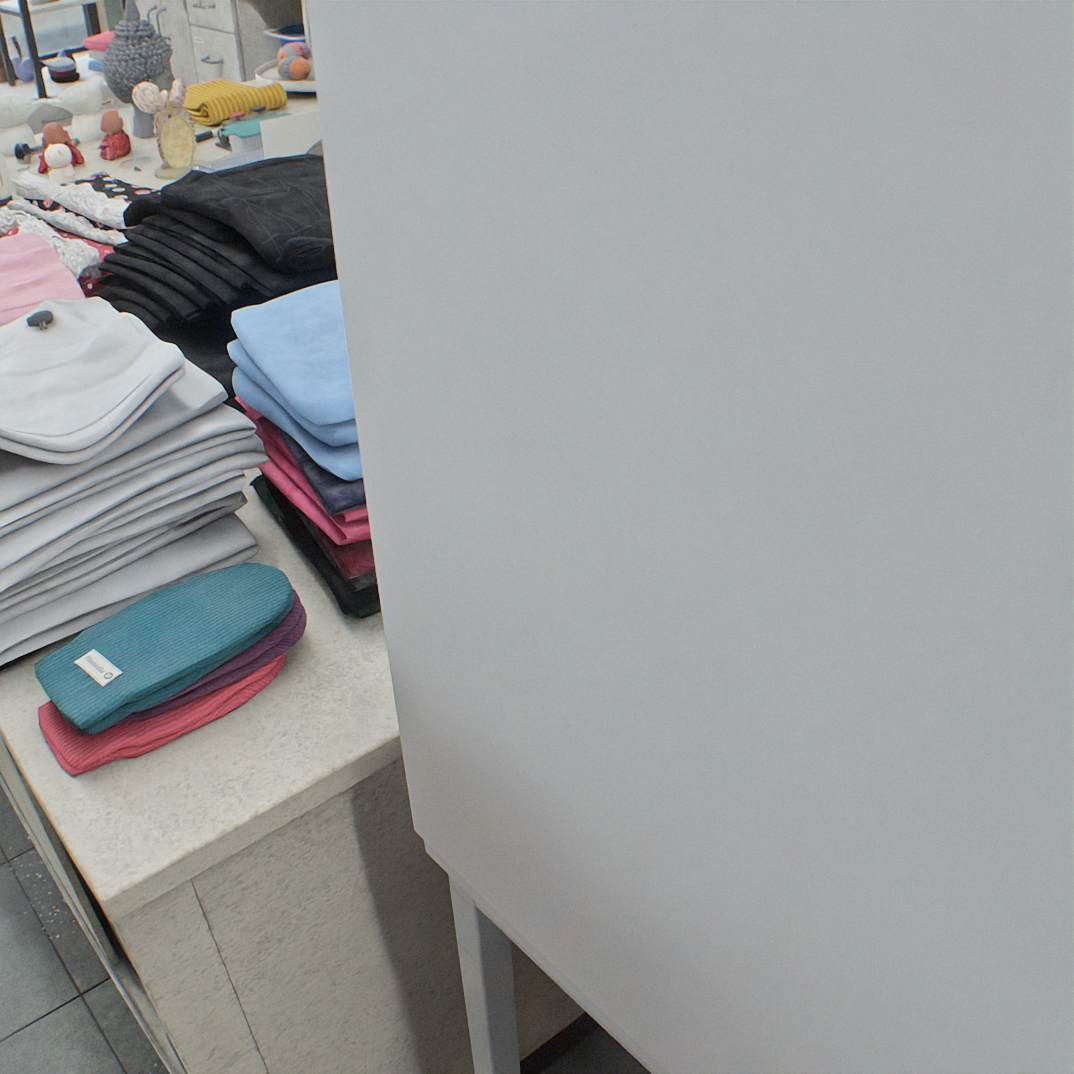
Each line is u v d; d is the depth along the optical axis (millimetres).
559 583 476
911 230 273
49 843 1257
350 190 478
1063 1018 339
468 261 432
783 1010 475
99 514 855
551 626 496
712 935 497
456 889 785
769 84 288
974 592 304
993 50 235
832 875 408
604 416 406
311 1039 972
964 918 359
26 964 1476
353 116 452
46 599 881
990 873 341
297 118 1631
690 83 309
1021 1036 358
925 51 248
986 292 264
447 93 398
